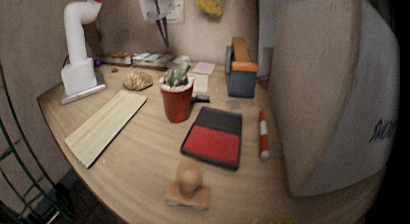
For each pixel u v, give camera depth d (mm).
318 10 98
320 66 103
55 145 565
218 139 231
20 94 331
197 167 123
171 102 276
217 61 655
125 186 162
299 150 127
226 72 480
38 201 289
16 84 302
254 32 540
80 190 645
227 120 291
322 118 88
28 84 391
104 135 242
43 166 431
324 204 60
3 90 204
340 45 60
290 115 186
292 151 148
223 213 126
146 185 168
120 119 294
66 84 365
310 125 113
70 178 639
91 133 242
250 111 315
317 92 107
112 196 143
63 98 340
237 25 563
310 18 124
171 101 275
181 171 121
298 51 174
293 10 186
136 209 133
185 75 284
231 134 238
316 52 113
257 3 492
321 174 76
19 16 271
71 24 341
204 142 227
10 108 249
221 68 598
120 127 267
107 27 874
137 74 445
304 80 148
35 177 339
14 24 247
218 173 184
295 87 180
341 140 57
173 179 180
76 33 365
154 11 332
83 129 247
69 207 420
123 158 209
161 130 278
